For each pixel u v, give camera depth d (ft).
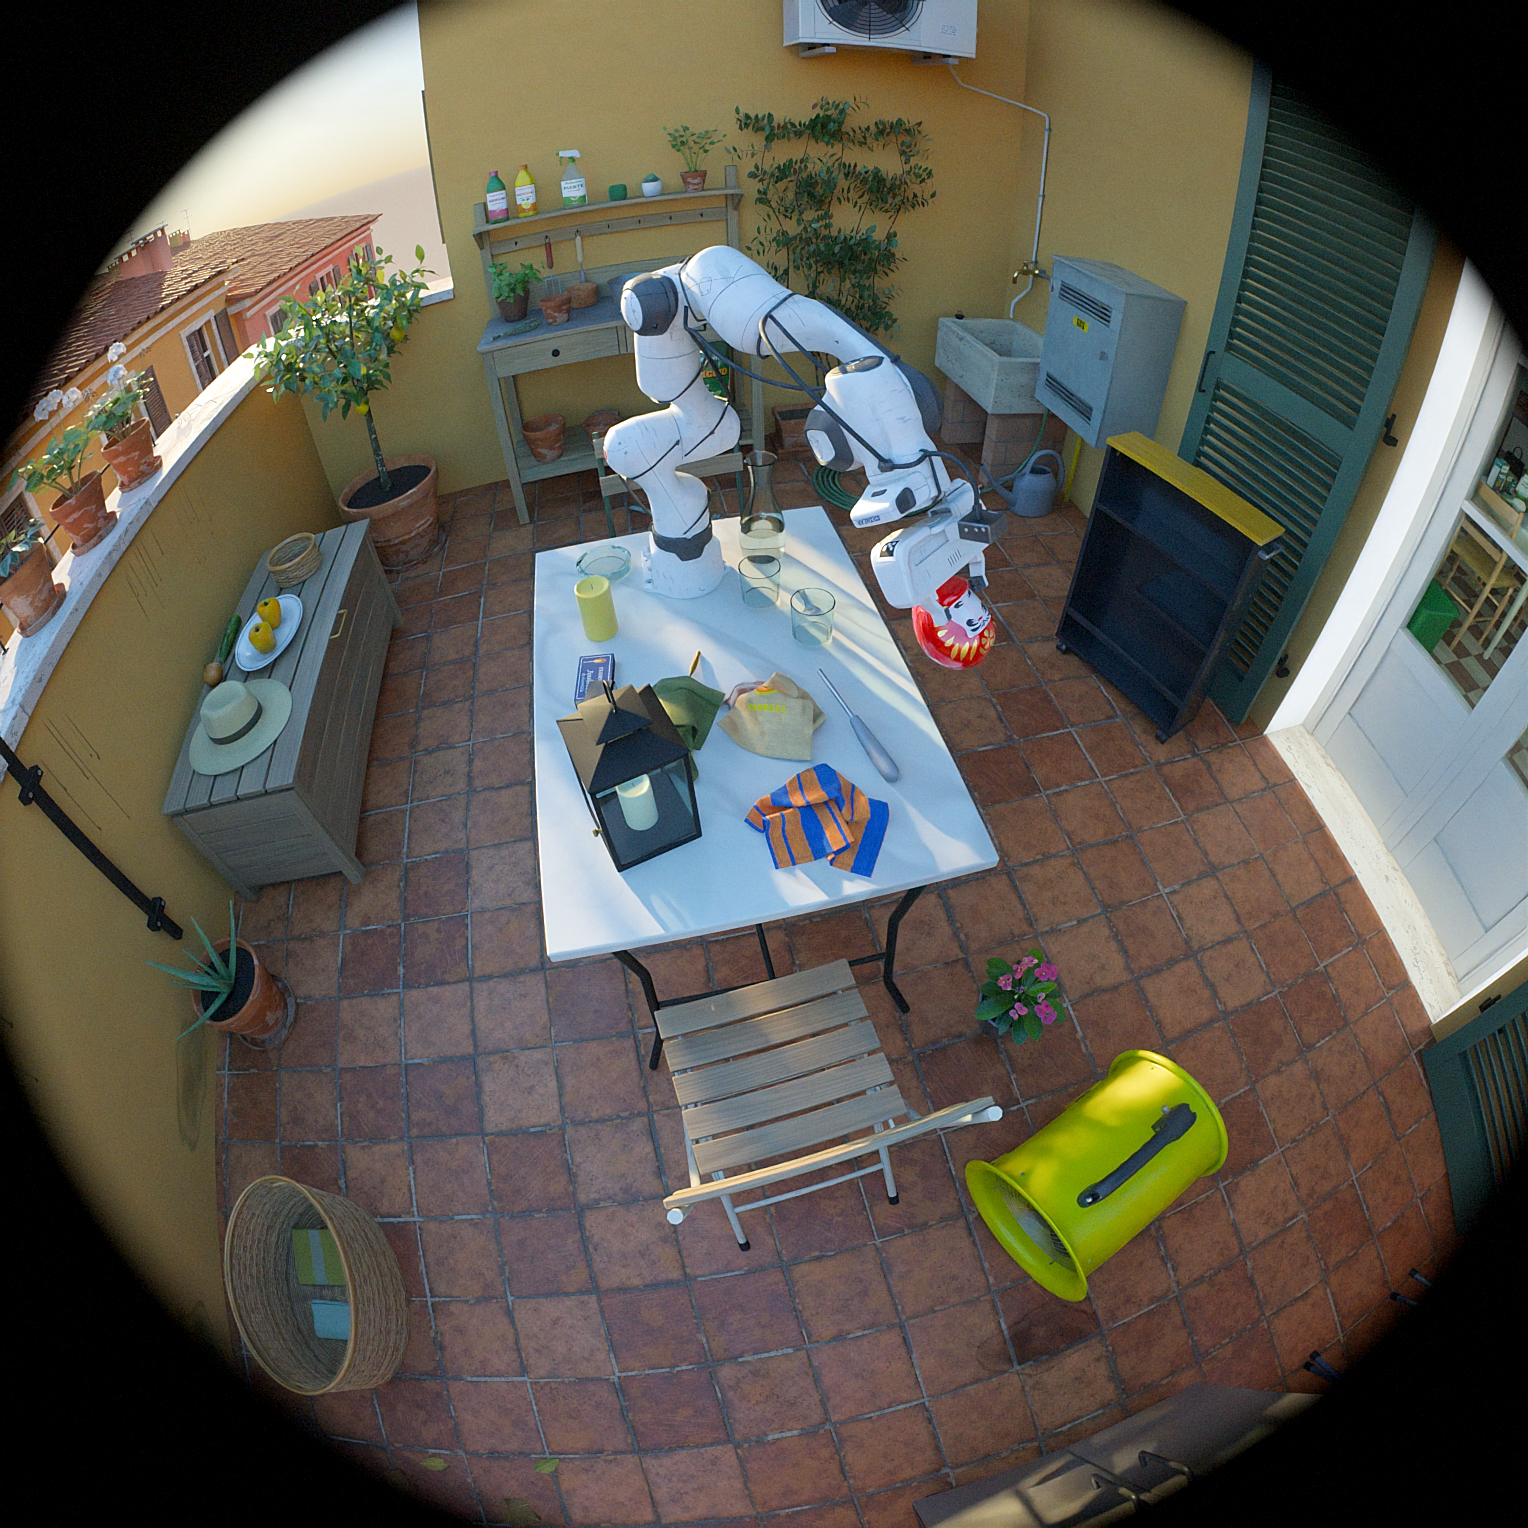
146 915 4.436
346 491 8.763
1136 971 5.640
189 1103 4.230
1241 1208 4.184
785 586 4.973
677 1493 3.009
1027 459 9.945
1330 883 6.042
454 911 6.059
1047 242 8.622
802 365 10.692
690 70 6.601
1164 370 7.253
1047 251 8.716
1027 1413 3.360
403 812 6.739
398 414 9.433
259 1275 3.397
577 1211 4.470
